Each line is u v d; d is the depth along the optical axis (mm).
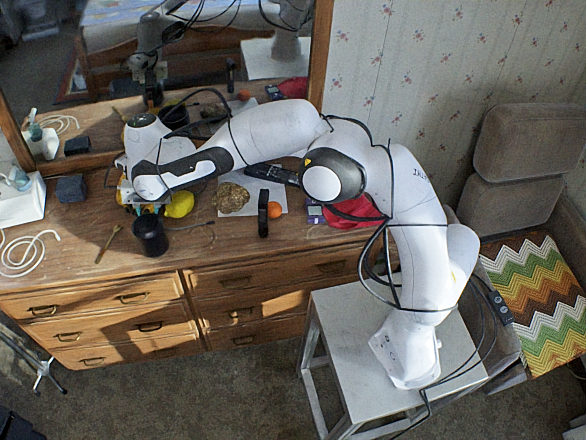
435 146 1682
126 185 1022
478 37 1273
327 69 1283
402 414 1641
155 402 1636
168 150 880
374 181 721
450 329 1109
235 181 1336
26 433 1288
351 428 1011
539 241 1567
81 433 1517
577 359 1707
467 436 1569
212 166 789
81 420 1552
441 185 1910
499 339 1237
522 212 1539
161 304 1293
